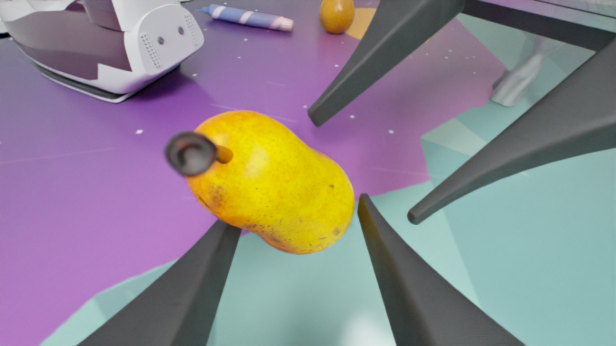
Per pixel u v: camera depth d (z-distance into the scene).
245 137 0.055
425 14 0.110
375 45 0.109
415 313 0.055
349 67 0.112
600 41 0.092
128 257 0.168
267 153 0.055
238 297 0.158
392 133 0.279
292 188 0.061
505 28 0.560
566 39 0.101
